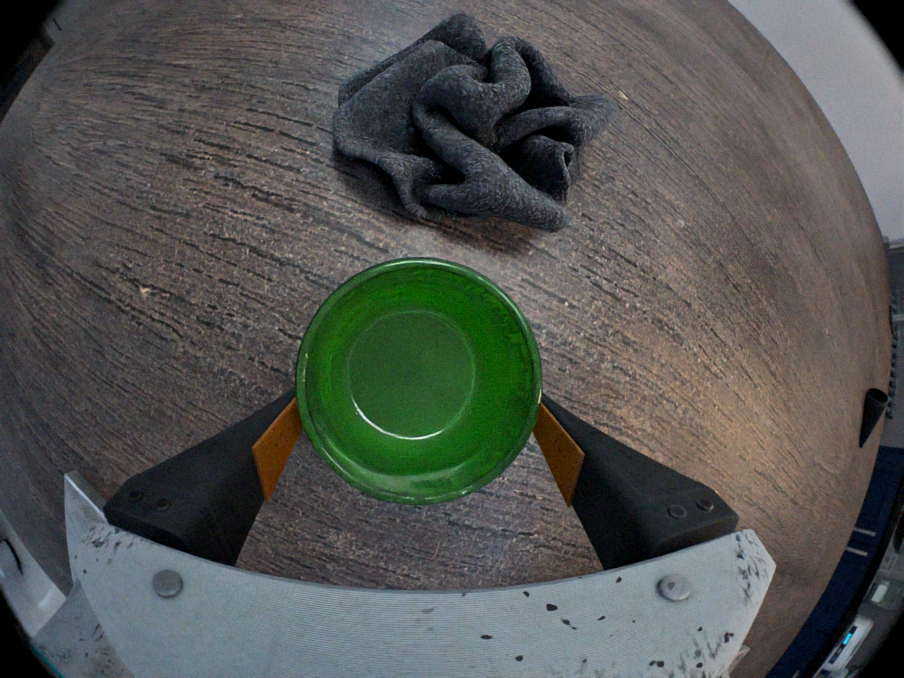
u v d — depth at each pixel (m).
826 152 0.316
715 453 0.212
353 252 0.170
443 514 0.175
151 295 0.148
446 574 0.175
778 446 0.233
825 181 0.295
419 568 0.172
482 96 0.130
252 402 0.159
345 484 0.167
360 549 0.167
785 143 0.264
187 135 0.151
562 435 0.105
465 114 0.141
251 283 0.160
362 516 0.168
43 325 0.125
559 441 0.107
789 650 0.367
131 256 0.145
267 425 0.096
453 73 0.126
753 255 0.227
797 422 0.242
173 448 0.149
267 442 0.092
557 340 0.189
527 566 0.183
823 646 0.243
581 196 0.194
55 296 0.128
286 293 0.164
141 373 0.146
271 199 0.163
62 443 0.127
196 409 0.153
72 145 0.124
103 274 0.140
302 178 0.166
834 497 0.286
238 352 0.159
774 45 0.319
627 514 0.067
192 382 0.153
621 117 0.204
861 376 0.305
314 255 0.167
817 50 0.221
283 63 0.162
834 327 0.270
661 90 0.216
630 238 0.200
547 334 0.188
